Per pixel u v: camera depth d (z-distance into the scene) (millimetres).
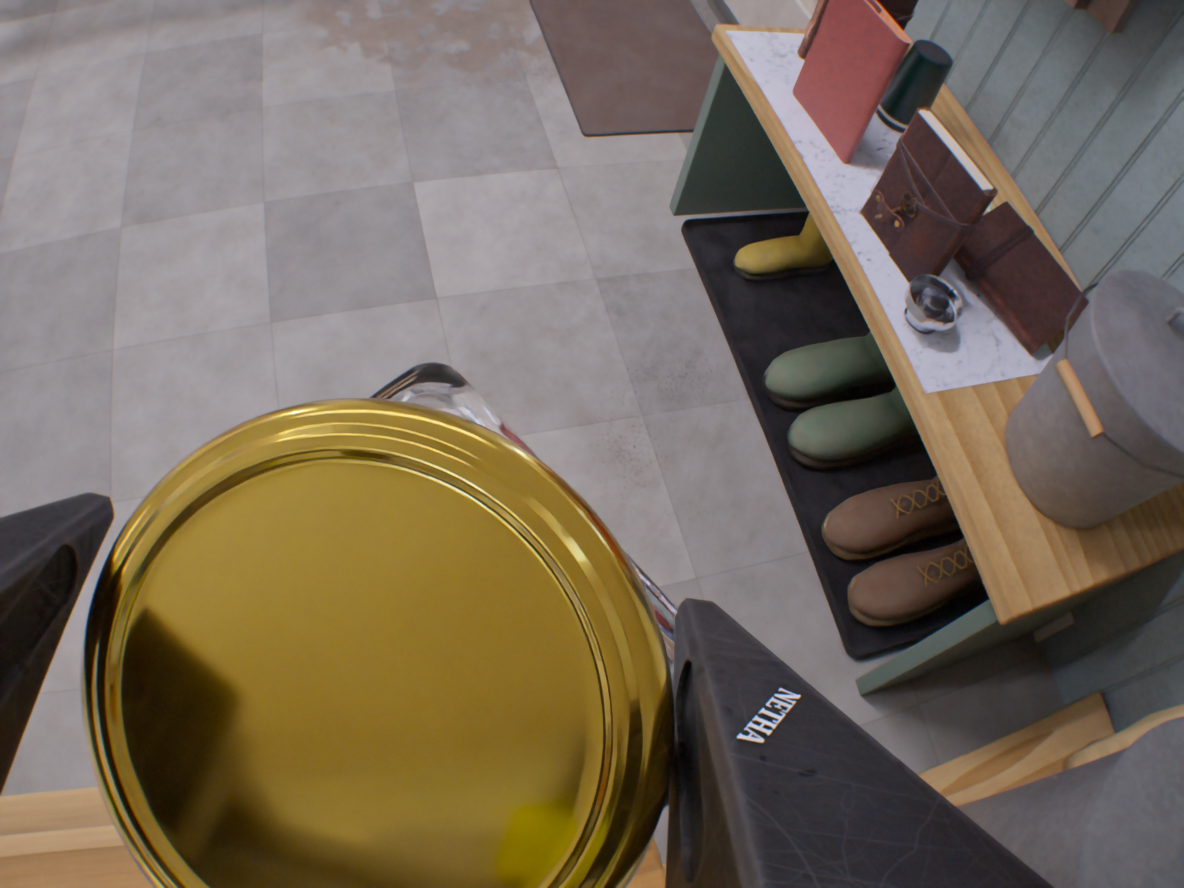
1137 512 1006
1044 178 1228
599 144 1815
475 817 77
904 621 1360
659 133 1863
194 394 1373
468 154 1739
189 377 1387
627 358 1549
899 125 1273
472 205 1670
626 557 83
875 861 56
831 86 1191
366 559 82
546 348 1531
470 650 80
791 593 1378
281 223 1577
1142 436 774
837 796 64
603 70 1938
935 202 1023
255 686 80
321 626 81
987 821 910
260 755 79
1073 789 775
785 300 1675
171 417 1345
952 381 1050
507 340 1526
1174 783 695
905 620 1360
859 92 1135
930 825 61
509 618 81
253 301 1481
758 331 1625
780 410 1544
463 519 83
